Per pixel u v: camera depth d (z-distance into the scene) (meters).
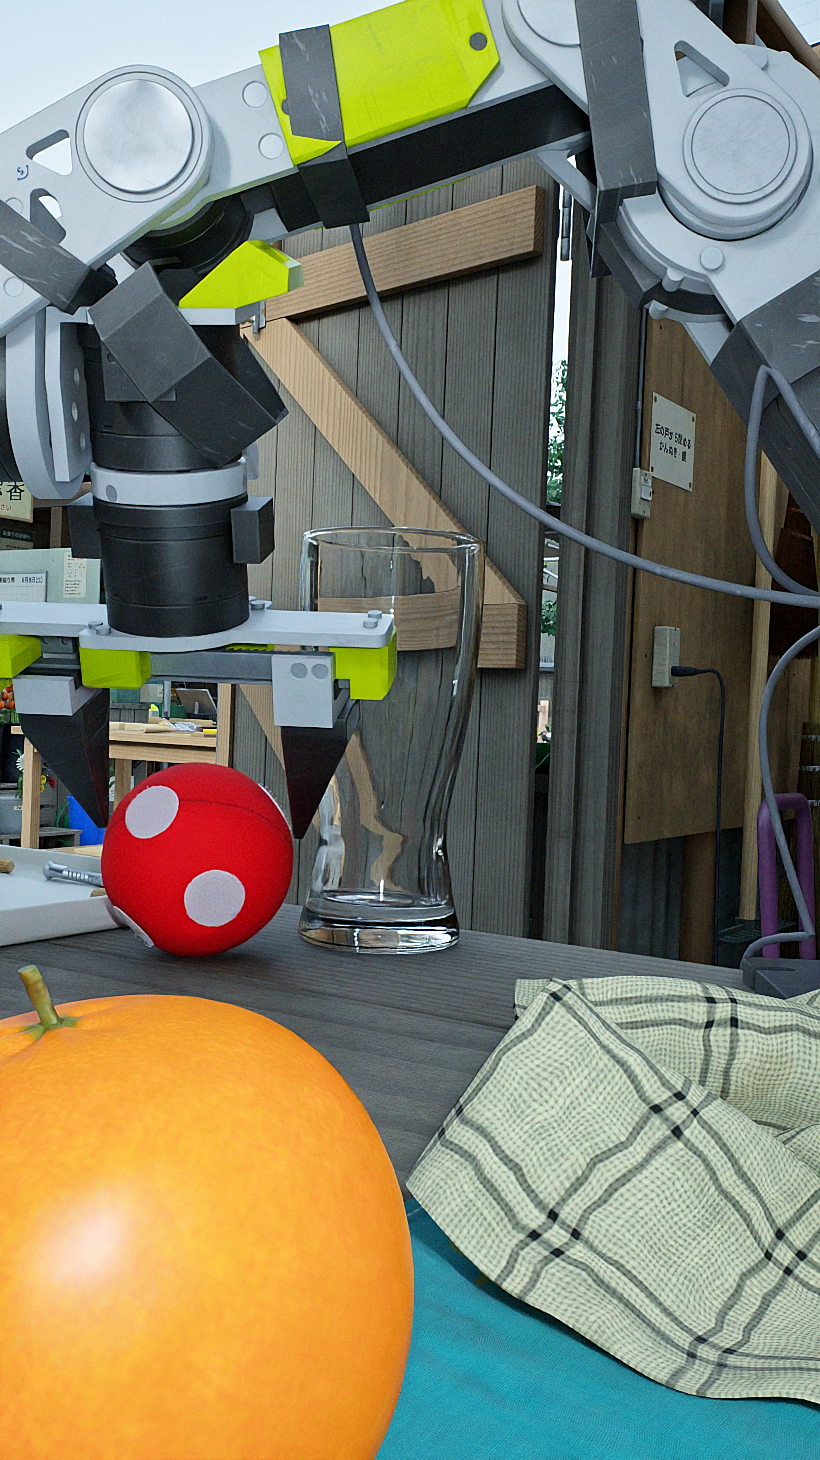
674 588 2.253
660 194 0.470
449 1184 0.235
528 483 2.117
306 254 2.491
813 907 2.166
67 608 0.535
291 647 2.473
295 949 0.579
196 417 0.467
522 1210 0.237
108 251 0.455
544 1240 0.234
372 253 2.334
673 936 2.556
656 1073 0.248
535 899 2.298
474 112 0.463
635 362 2.081
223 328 0.471
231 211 0.488
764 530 2.425
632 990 0.281
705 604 2.371
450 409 2.235
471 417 2.202
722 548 2.427
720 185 0.444
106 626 0.504
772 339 0.448
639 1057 0.248
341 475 2.419
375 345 2.361
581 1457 0.193
